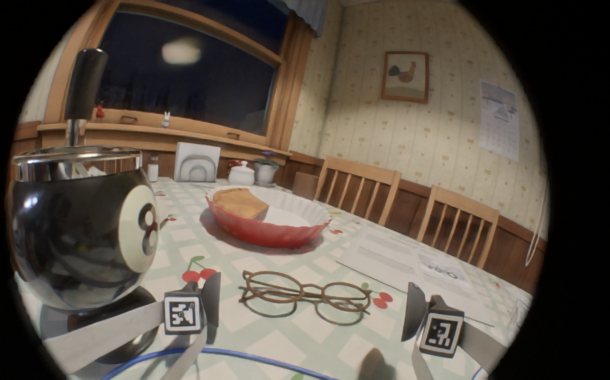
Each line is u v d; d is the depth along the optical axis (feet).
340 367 0.296
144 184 0.233
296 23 2.622
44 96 0.531
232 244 0.783
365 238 1.177
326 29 2.881
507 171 1.298
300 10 2.096
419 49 2.033
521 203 1.089
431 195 2.062
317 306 0.504
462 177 1.987
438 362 0.251
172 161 2.029
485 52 0.926
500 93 1.051
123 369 0.165
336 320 0.451
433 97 2.140
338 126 3.685
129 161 0.192
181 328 0.227
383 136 2.994
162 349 0.256
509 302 0.378
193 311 0.251
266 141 3.243
